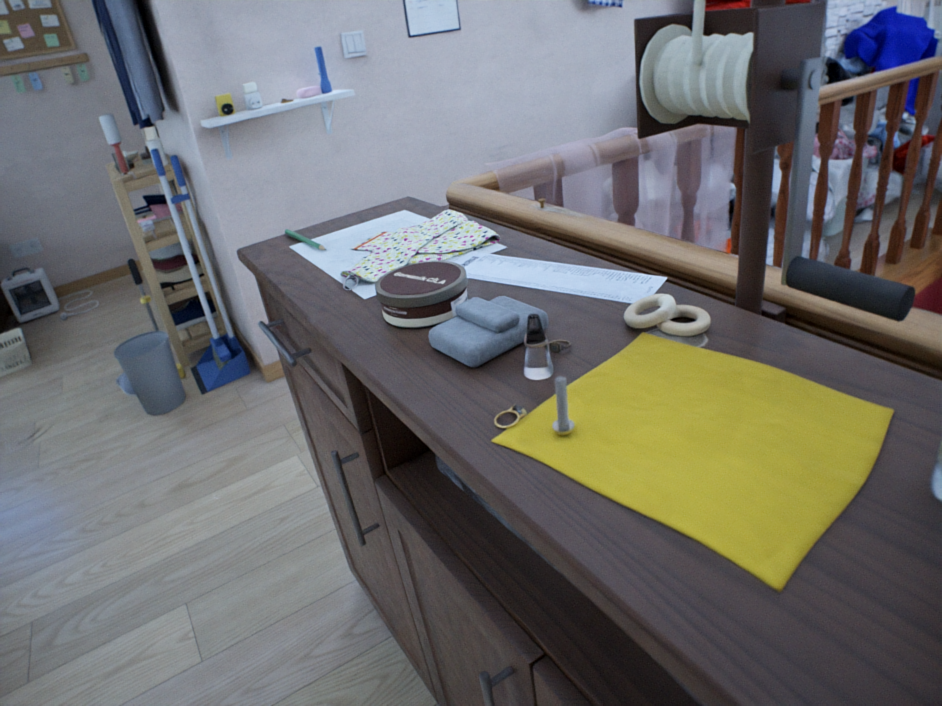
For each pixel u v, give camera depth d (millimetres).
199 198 2241
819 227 1971
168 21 1689
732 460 393
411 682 1139
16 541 1636
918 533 318
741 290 587
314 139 2057
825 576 304
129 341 2166
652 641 295
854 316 545
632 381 490
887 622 276
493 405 490
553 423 446
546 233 926
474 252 801
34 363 2744
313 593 1364
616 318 591
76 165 3416
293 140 2019
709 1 2651
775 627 284
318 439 1031
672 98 486
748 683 262
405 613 944
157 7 1661
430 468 763
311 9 1895
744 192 545
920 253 2490
